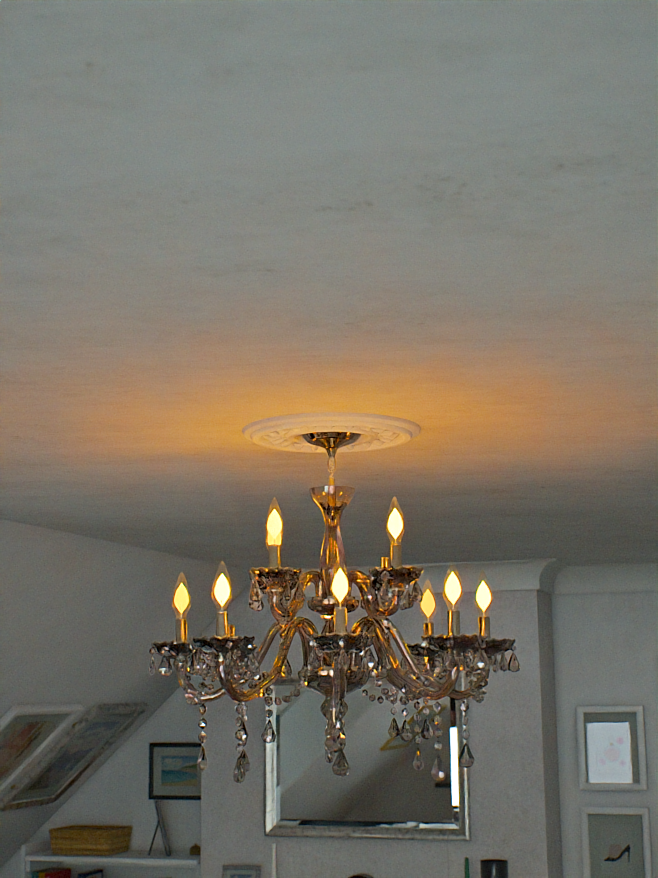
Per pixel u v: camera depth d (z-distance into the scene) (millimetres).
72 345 1939
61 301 1724
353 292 1698
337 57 1074
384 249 1536
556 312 1797
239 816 5378
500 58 1079
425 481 3204
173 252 1539
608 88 1135
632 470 3076
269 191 1356
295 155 1267
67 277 1626
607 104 1165
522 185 1348
